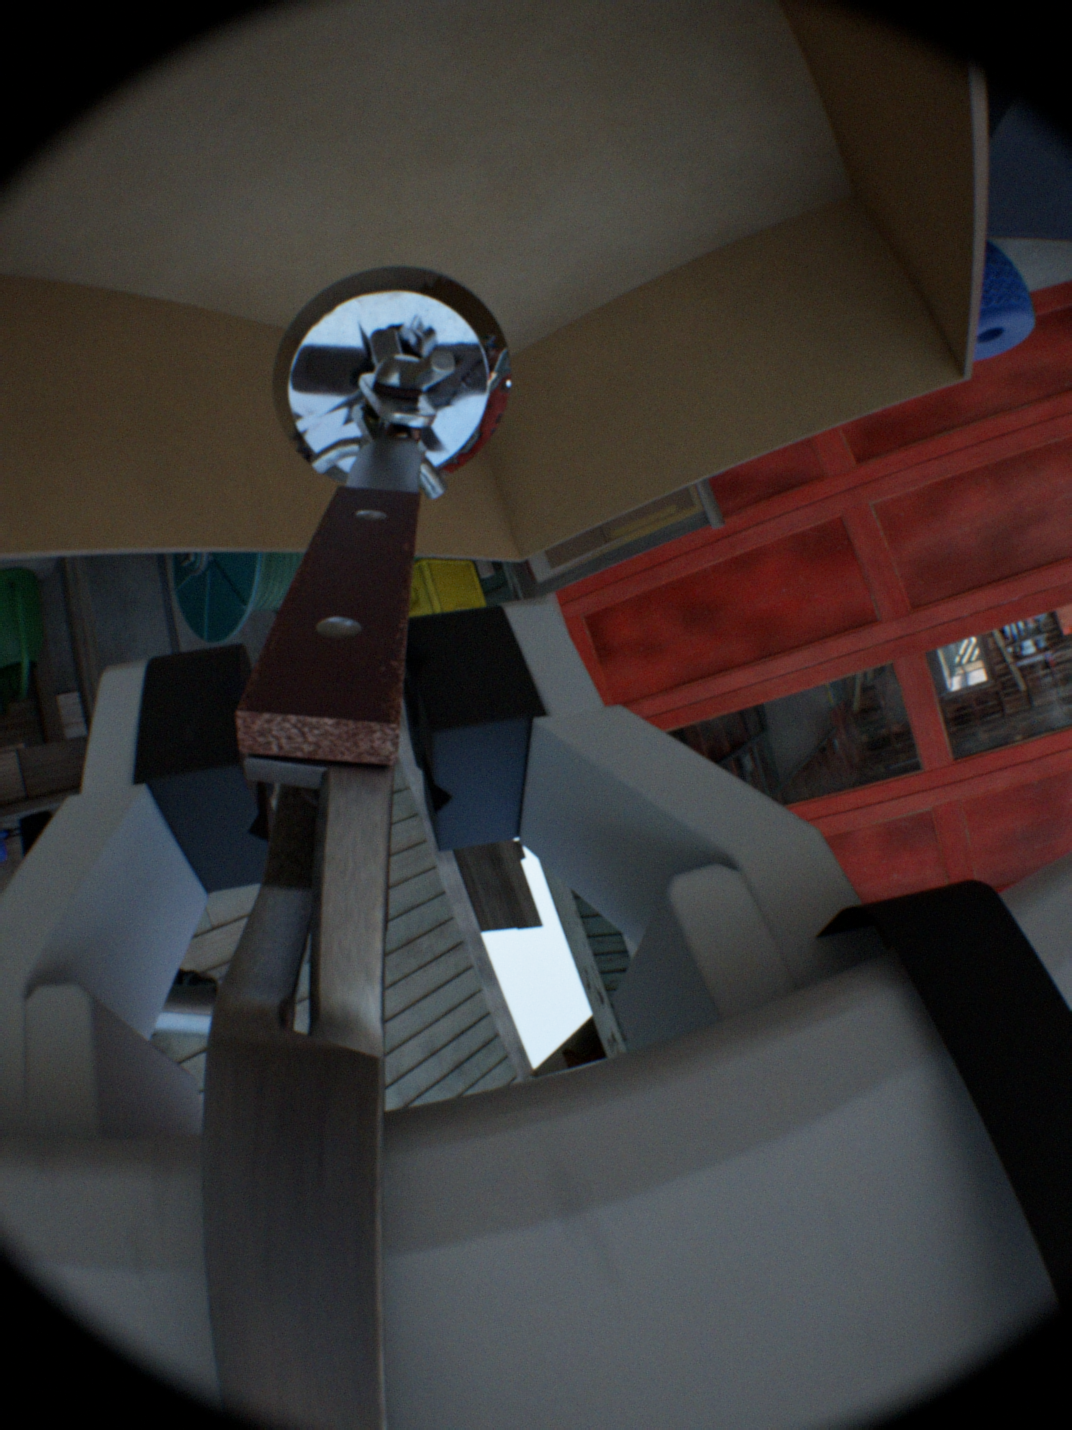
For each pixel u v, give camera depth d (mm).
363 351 128
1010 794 2042
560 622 65
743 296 296
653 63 158
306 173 174
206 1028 933
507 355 139
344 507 60
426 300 123
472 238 247
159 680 55
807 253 275
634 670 2731
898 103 113
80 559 1379
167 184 148
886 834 2304
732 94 178
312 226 204
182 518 203
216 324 229
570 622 2831
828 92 164
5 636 1236
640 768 53
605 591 2727
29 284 151
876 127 146
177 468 205
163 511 197
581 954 2892
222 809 53
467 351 132
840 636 2288
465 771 60
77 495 169
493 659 61
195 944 1899
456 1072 2591
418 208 216
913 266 230
